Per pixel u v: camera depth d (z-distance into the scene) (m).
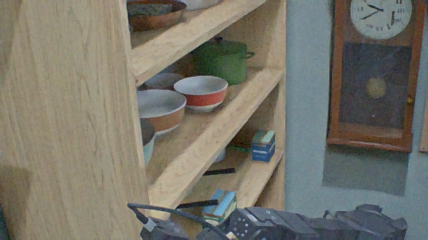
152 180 1.256
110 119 0.969
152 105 1.580
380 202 2.150
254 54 1.848
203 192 1.868
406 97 1.783
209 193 1.860
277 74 1.951
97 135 0.999
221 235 0.597
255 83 1.869
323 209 2.272
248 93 1.778
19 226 1.220
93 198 1.078
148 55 1.063
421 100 1.906
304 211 2.315
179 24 1.315
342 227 0.791
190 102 1.587
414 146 1.991
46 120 1.035
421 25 1.663
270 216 0.682
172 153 1.385
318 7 1.909
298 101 2.101
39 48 0.963
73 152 1.044
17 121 1.070
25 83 1.015
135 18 1.222
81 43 0.921
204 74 1.847
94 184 1.059
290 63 2.045
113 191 1.047
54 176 1.096
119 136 0.978
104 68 0.925
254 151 2.039
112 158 1.009
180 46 1.115
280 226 0.671
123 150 0.989
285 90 2.065
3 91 1.049
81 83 0.960
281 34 1.955
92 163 1.036
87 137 1.011
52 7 0.912
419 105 1.917
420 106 1.917
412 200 2.090
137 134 0.969
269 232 0.662
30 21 0.945
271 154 2.071
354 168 2.130
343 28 1.766
